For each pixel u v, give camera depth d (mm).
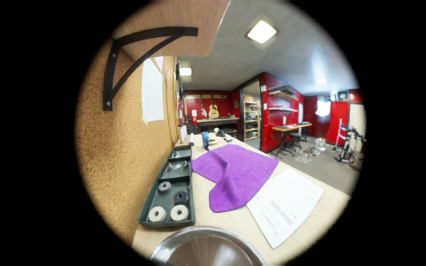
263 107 1639
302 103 2365
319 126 1899
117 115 94
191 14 53
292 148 1781
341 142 910
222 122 2504
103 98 52
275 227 65
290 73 1170
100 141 51
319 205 57
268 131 1659
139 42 68
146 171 178
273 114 1638
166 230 66
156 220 72
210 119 2408
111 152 72
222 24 408
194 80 1782
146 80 201
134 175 122
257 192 154
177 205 126
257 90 2767
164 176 220
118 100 93
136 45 70
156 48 80
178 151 437
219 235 65
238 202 134
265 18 267
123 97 108
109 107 69
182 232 57
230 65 1239
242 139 2762
